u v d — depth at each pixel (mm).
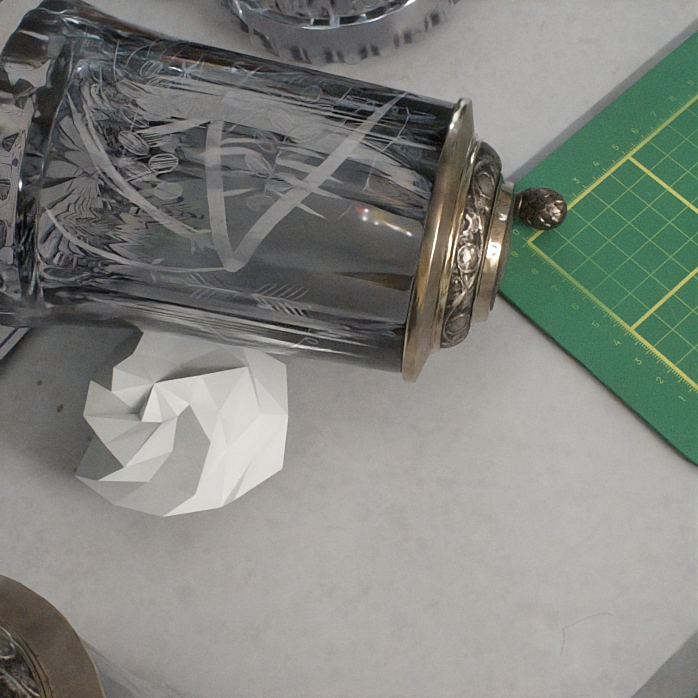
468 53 580
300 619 485
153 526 509
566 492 490
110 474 483
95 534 512
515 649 468
